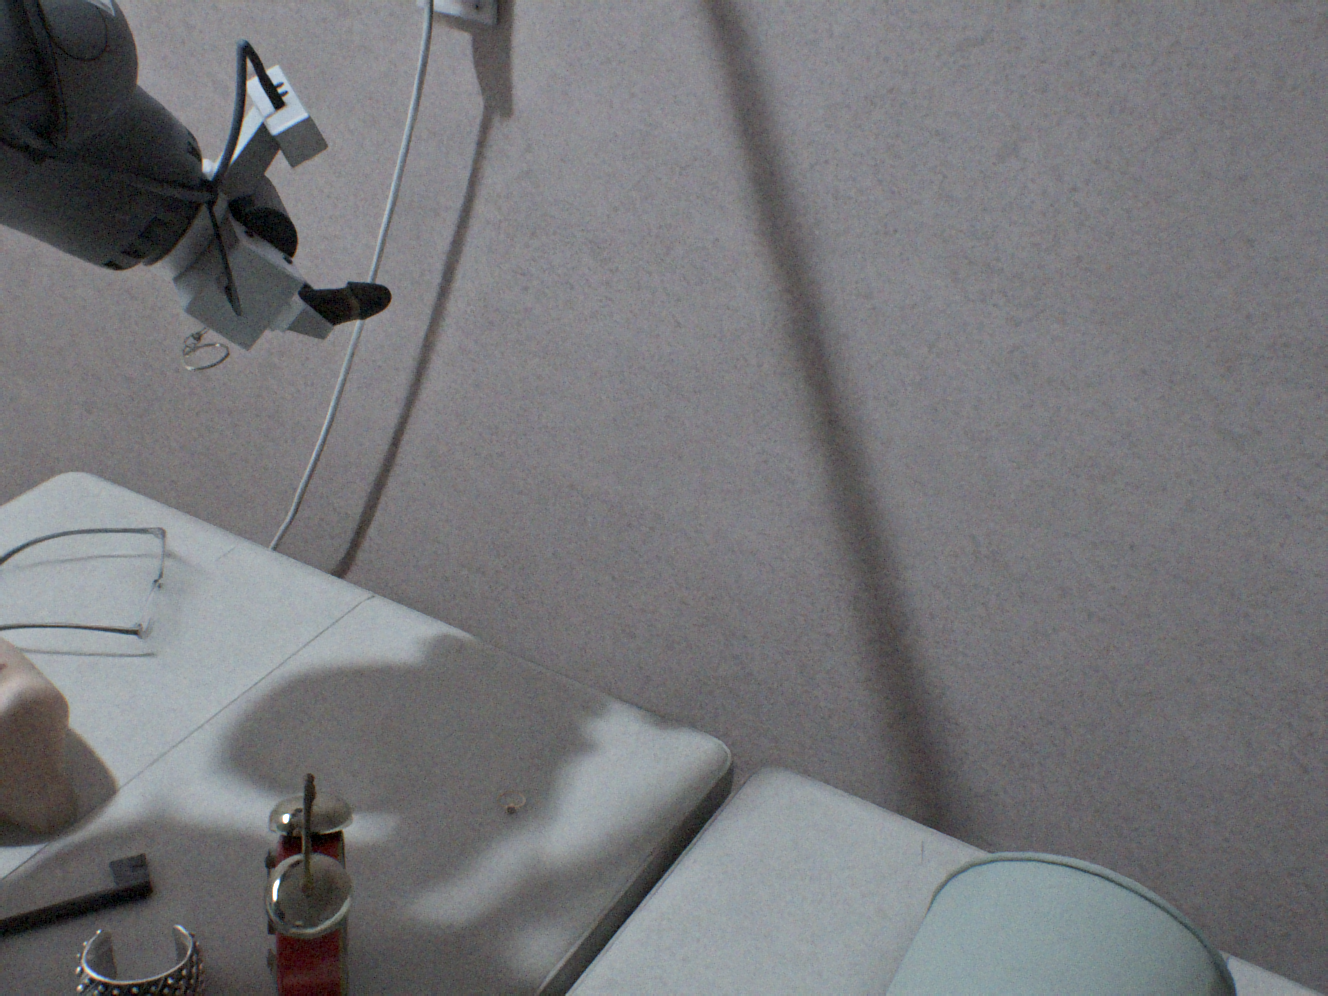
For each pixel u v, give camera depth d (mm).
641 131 1222
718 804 1223
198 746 1195
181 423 1629
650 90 1203
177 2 1393
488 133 1292
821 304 1210
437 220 1355
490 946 1058
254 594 1348
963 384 1180
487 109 1282
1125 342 1106
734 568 1359
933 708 1319
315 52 1343
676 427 1325
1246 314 1057
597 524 1413
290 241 1027
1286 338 1051
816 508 1291
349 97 1345
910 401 1208
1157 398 1112
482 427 1431
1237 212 1032
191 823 1132
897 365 1200
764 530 1326
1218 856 1246
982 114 1087
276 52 1363
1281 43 977
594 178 1261
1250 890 1245
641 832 1153
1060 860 1025
